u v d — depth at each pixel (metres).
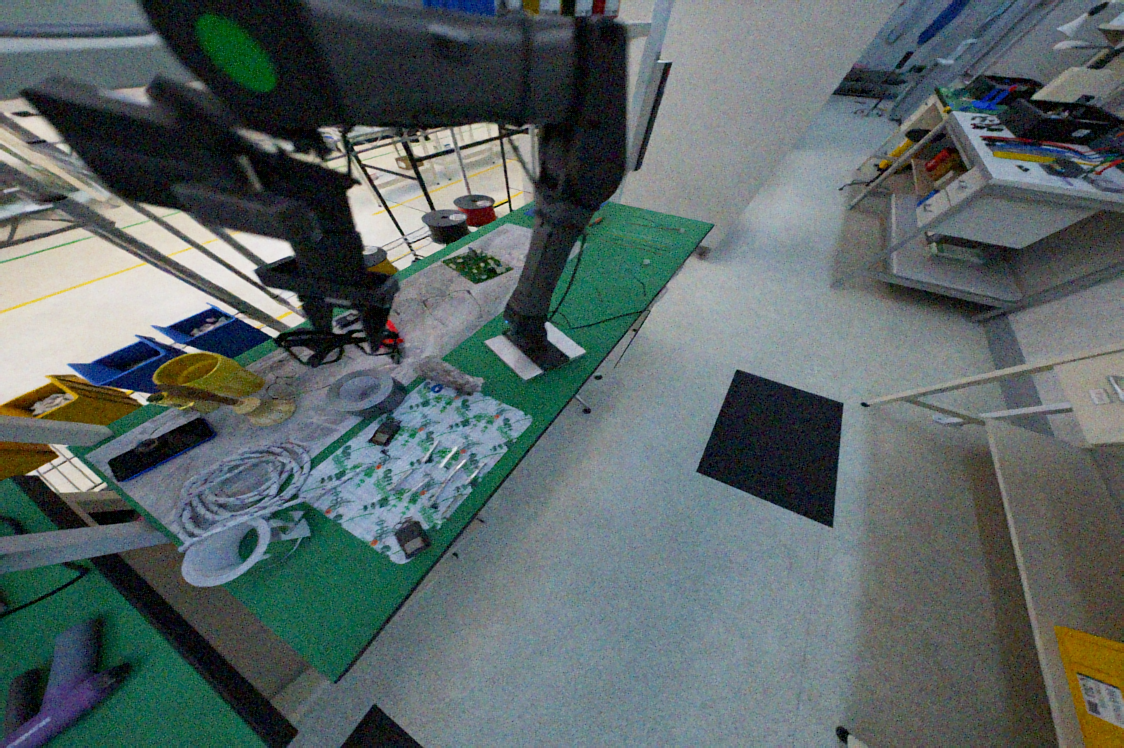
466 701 0.752
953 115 1.914
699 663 0.804
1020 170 1.244
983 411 1.333
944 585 0.924
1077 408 0.733
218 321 0.770
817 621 0.864
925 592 0.912
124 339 1.501
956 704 0.766
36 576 0.346
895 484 1.119
